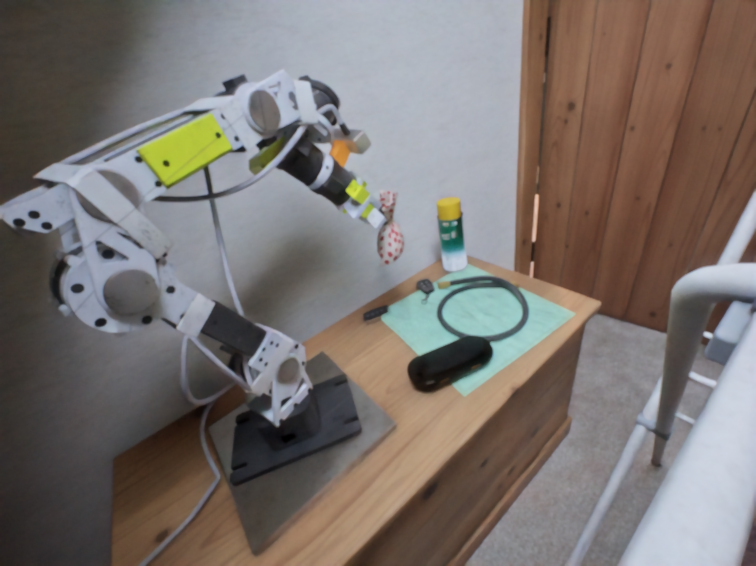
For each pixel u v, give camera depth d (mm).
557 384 752
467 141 935
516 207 1199
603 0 861
